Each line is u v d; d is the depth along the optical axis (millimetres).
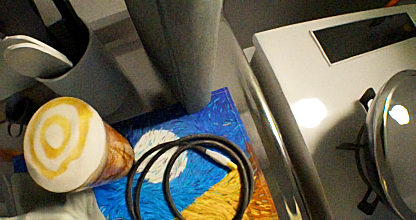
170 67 214
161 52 212
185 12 121
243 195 286
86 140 162
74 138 159
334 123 317
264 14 433
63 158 154
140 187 281
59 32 234
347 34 370
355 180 290
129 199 274
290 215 279
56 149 155
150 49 280
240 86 334
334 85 336
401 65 357
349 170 295
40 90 325
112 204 277
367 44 366
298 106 324
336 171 295
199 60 182
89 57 210
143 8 168
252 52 552
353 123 318
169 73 245
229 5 374
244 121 318
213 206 281
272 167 299
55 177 151
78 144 160
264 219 277
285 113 358
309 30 365
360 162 290
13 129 303
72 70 198
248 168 292
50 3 247
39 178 152
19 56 158
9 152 291
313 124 316
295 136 346
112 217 272
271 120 315
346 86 337
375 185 211
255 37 361
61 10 194
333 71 344
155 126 312
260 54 367
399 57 362
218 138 303
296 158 364
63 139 158
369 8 536
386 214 272
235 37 356
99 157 165
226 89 331
